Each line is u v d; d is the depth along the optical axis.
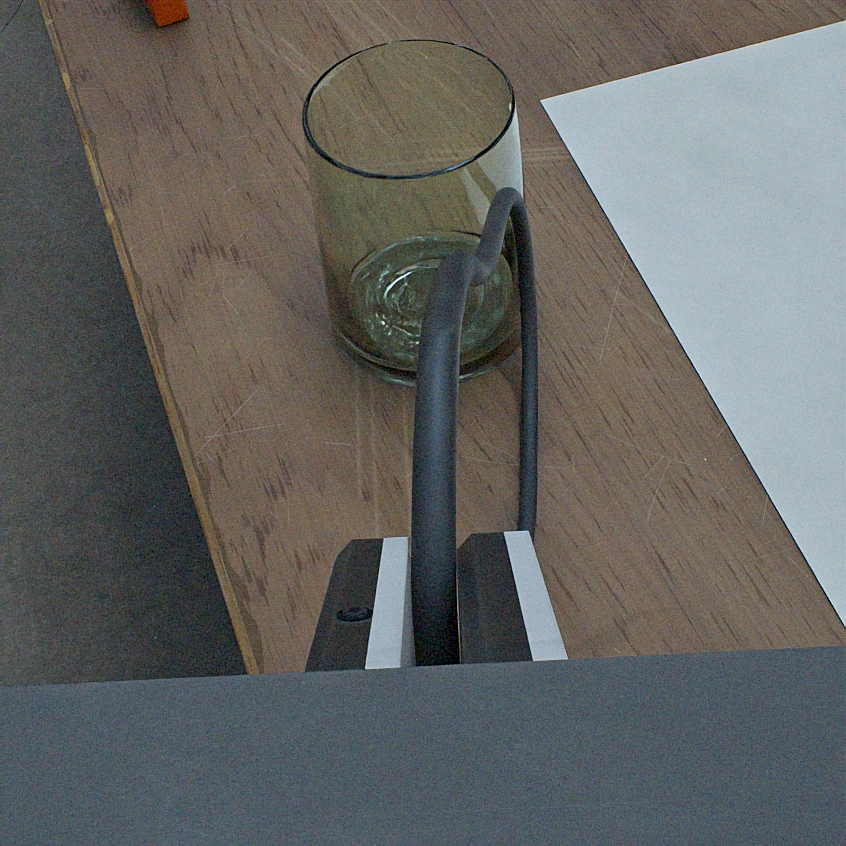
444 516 0.127
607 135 0.437
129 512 1.415
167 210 0.431
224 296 0.402
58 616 1.334
